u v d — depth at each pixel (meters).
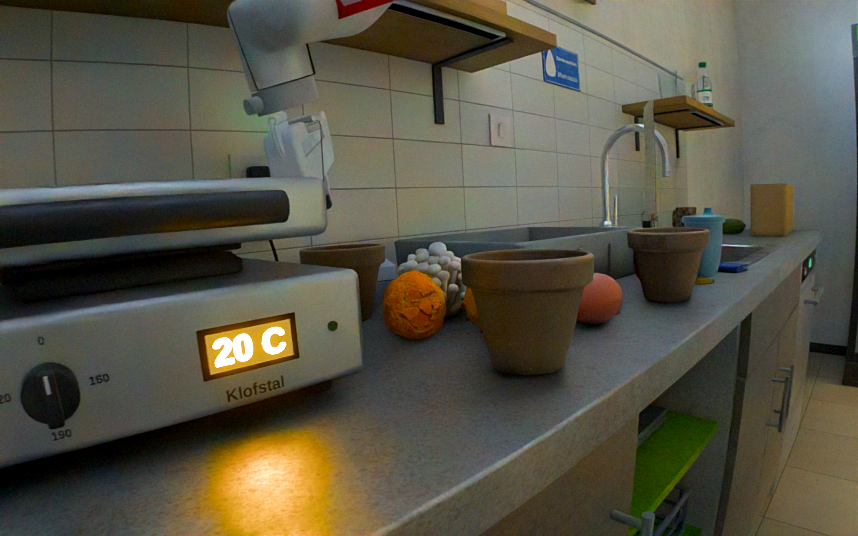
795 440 1.739
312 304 0.338
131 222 0.237
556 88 1.325
